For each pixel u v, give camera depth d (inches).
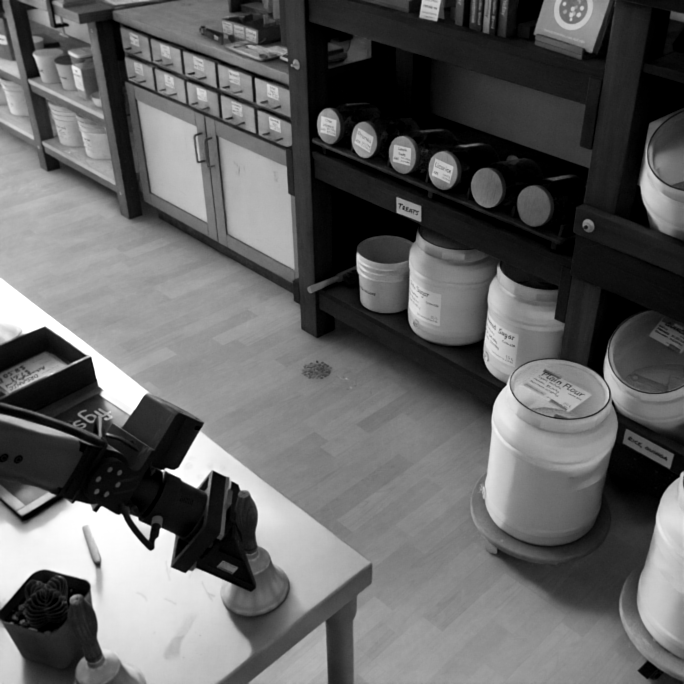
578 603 84.84
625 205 80.02
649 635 77.18
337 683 47.08
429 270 101.06
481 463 101.29
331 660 46.11
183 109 127.35
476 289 101.98
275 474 98.13
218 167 127.26
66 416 50.36
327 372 114.76
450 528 92.41
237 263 138.47
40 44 158.29
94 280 132.01
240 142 120.88
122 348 117.37
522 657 79.38
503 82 110.03
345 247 127.40
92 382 53.42
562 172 103.78
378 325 110.70
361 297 112.94
